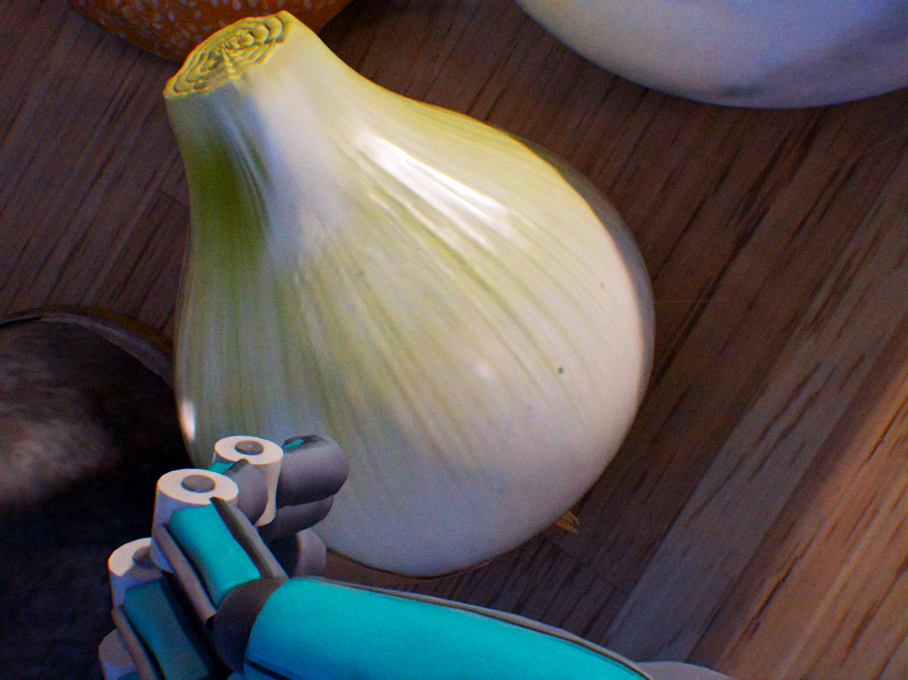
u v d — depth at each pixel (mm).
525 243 249
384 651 162
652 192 306
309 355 244
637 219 307
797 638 286
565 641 161
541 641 161
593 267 255
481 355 243
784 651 287
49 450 302
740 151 301
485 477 246
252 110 241
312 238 244
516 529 256
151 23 326
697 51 260
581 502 304
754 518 291
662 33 259
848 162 293
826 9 247
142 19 328
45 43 363
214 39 256
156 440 319
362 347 242
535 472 249
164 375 332
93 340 335
